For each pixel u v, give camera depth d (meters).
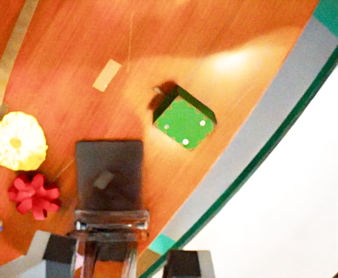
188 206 1.267
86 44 0.520
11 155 0.554
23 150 0.552
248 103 0.520
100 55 0.521
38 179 0.541
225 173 1.235
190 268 0.113
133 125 0.537
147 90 0.526
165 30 0.509
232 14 0.499
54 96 0.536
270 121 1.191
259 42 0.503
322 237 0.656
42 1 0.513
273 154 0.627
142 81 0.524
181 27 0.507
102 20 0.512
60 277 0.113
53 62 0.527
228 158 1.224
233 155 1.221
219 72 0.514
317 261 0.669
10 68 0.481
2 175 0.567
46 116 0.543
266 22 0.497
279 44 0.501
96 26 0.514
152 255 1.604
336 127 0.610
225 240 0.667
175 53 0.514
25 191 0.544
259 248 0.667
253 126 1.198
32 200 0.553
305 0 0.487
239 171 1.231
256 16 0.497
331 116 0.607
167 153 0.541
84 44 0.520
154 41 0.513
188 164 0.542
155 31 0.510
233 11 0.498
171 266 0.114
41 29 0.520
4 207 0.579
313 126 0.613
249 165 0.672
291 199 0.642
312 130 0.614
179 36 0.509
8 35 0.525
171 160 0.543
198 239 0.669
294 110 0.644
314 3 0.487
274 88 1.170
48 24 0.518
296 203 0.643
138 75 0.523
